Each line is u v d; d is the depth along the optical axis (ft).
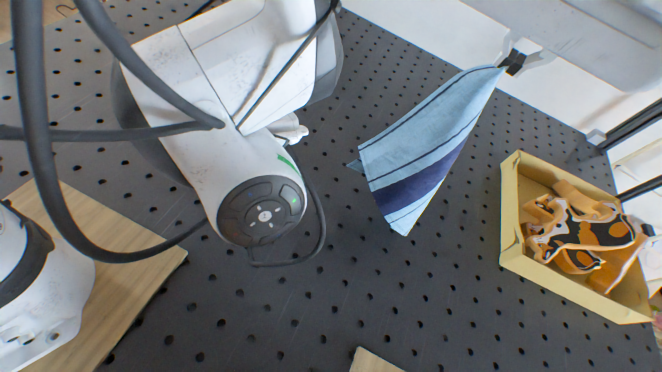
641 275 2.156
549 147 3.129
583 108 4.883
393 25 5.149
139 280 1.444
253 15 0.667
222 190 0.660
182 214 1.712
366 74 2.945
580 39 0.822
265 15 0.660
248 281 1.614
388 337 1.676
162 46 0.643
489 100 3.313
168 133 0.602
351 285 1.756
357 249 1.893
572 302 2.125
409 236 2.052
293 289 1.655
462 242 2.148
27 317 1.082
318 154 2.227
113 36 0.334
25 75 0.315
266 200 0.699
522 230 2.234
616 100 4.618
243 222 0.706
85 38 2.221
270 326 1.526
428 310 1.802
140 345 1.344
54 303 1.151
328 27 0.666
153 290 1.438
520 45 4.609
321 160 2.204
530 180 2.729
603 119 4.880
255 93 0.701
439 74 3.323
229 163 0.665
